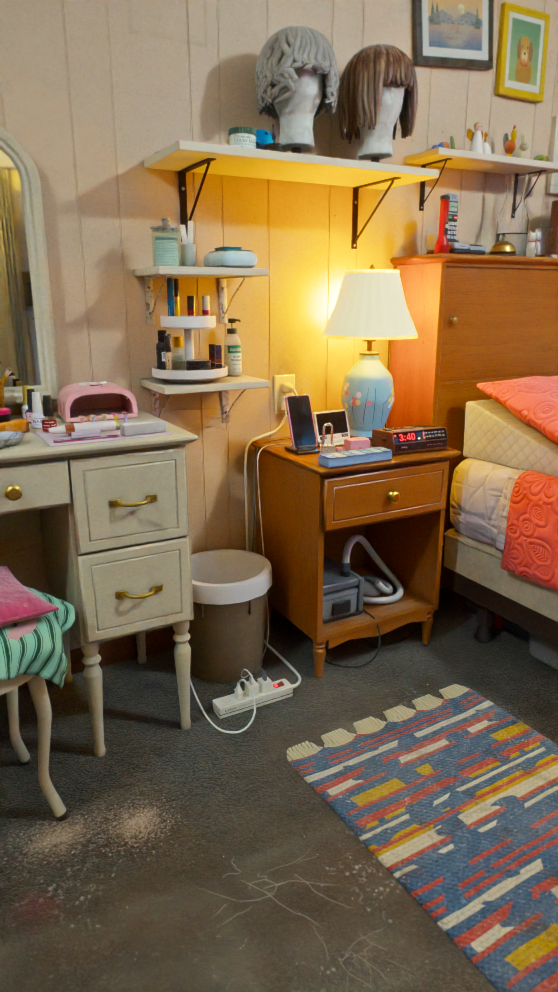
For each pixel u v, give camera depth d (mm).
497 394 1907
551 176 2305
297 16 1774
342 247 2006
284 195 1878
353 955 1095
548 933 1129
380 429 1878
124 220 1690
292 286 1959
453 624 2205
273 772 1518
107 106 1608
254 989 1042
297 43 1575
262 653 1944
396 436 1807
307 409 1856
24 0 1477
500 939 1118
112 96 1610
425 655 2014
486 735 1639
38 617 1282
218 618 1801
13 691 1468
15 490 1276
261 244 1881
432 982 1052
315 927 1144
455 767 1528
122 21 1579
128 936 1128
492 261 1988
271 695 1769
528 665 1959
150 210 1714
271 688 1775
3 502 1297
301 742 1620
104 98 1601
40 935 1130
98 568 1423
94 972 1068
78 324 1698
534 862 1271
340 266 2019
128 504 1390
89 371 1739
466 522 1999
